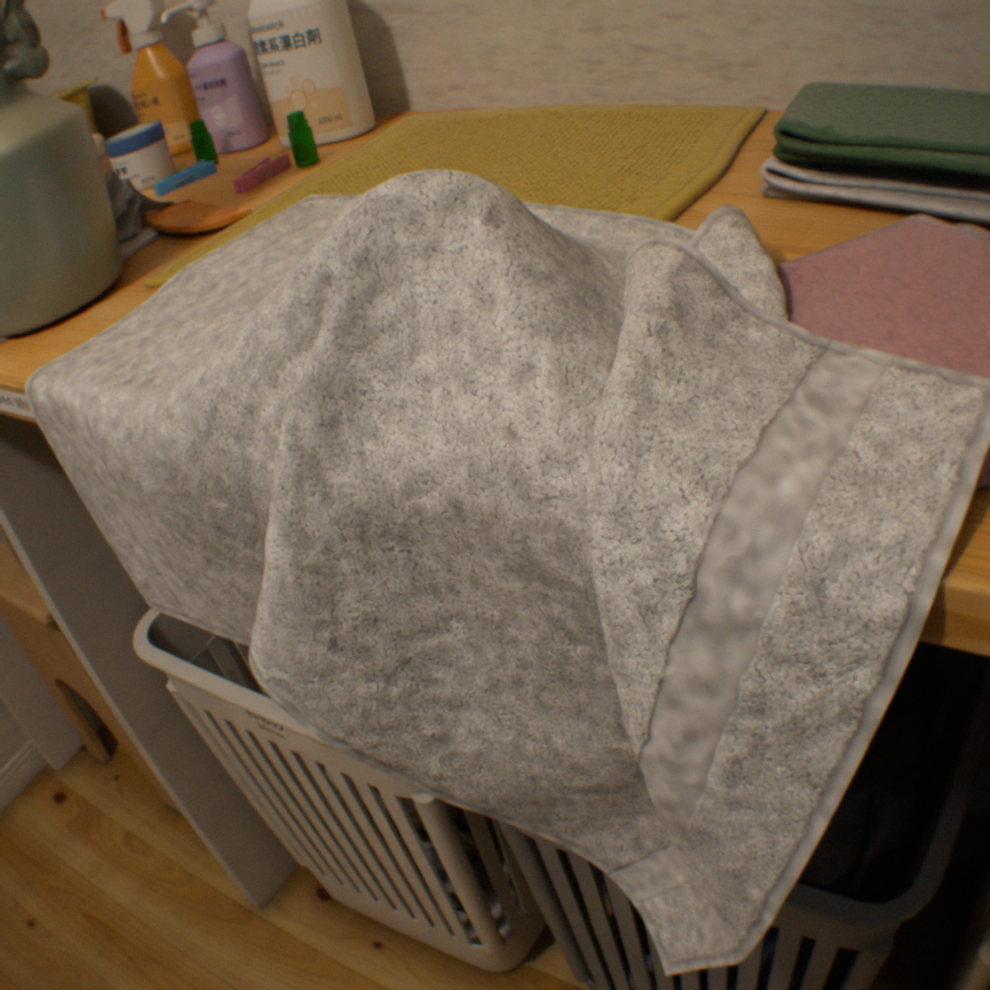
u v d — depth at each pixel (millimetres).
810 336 357
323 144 849
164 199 831
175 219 718
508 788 476
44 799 1376
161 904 1186
